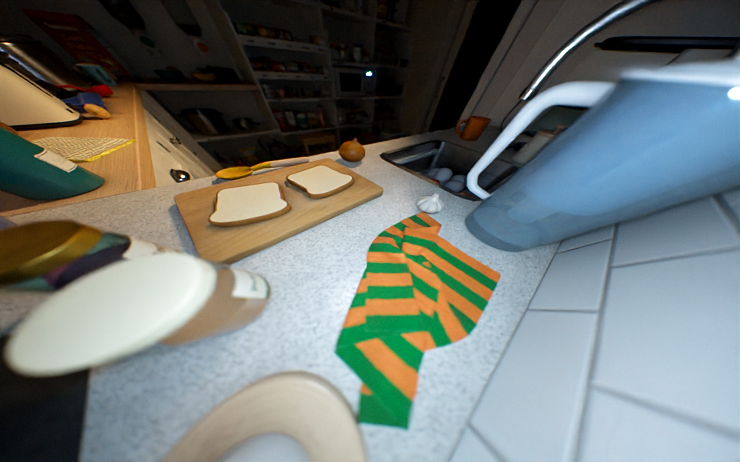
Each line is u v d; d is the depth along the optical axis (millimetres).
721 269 110
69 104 491
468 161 619
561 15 576
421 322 173
